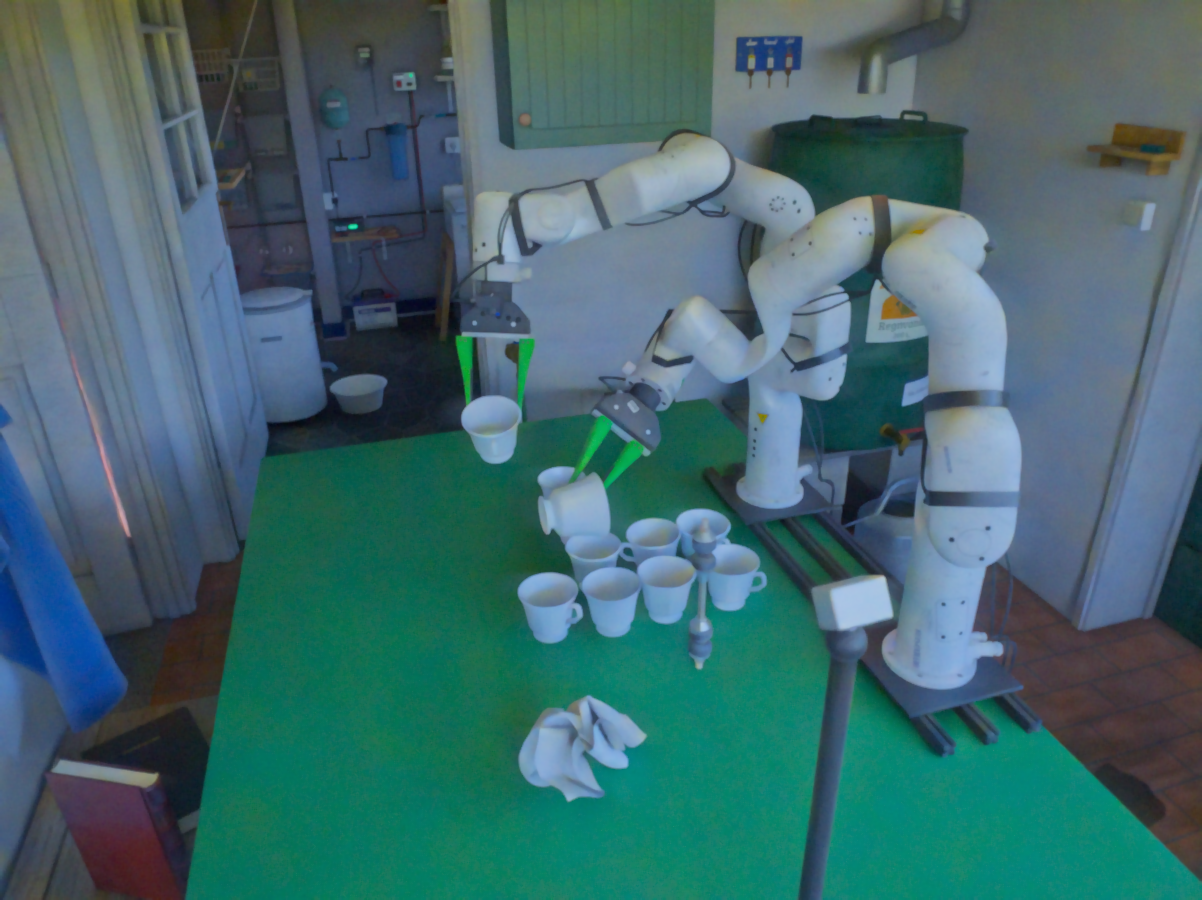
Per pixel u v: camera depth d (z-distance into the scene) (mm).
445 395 4092
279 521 1623
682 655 1247
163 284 2416
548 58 2217
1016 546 2613
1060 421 2367
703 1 2260
